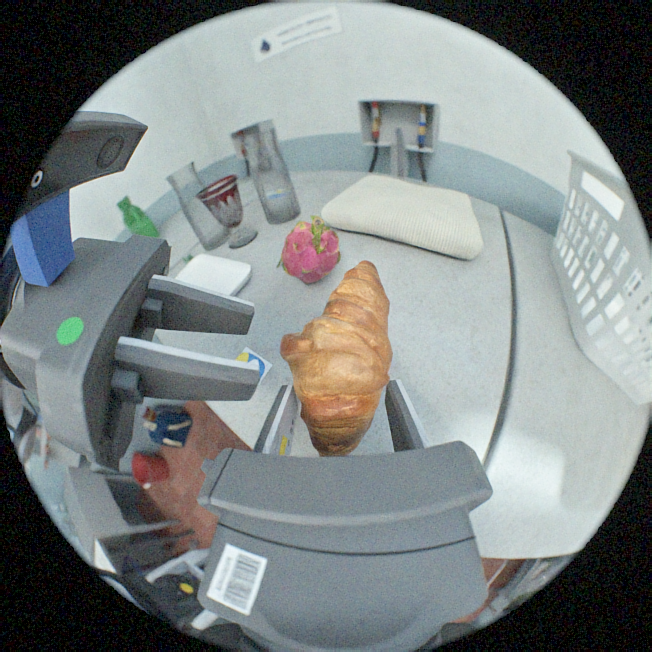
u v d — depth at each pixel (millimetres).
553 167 172
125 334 53
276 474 54
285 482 51
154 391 60
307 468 56
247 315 103
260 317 260
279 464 57
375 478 50
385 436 167
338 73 273
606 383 95
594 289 104
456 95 200
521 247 266
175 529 751
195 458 1097
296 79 322
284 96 406
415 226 253
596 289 99
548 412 129
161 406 1124
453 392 175
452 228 234
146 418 855
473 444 144
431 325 217
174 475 1020
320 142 576
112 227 489
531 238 279
